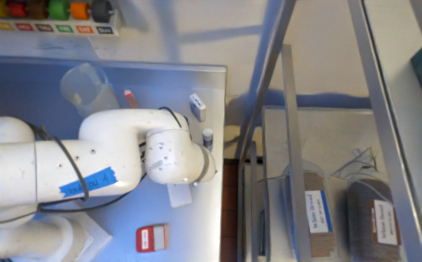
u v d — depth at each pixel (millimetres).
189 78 945
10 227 390
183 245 771
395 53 310
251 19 745
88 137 385
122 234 781
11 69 942
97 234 765
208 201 824
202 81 958
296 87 1018
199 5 711
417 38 320
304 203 563
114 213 806
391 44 315
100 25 704
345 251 821
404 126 271
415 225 217
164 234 750
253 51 856
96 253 749
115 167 376
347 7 698
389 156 253
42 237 602
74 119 935
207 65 926
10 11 689
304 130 991
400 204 235
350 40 798
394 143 247
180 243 773
